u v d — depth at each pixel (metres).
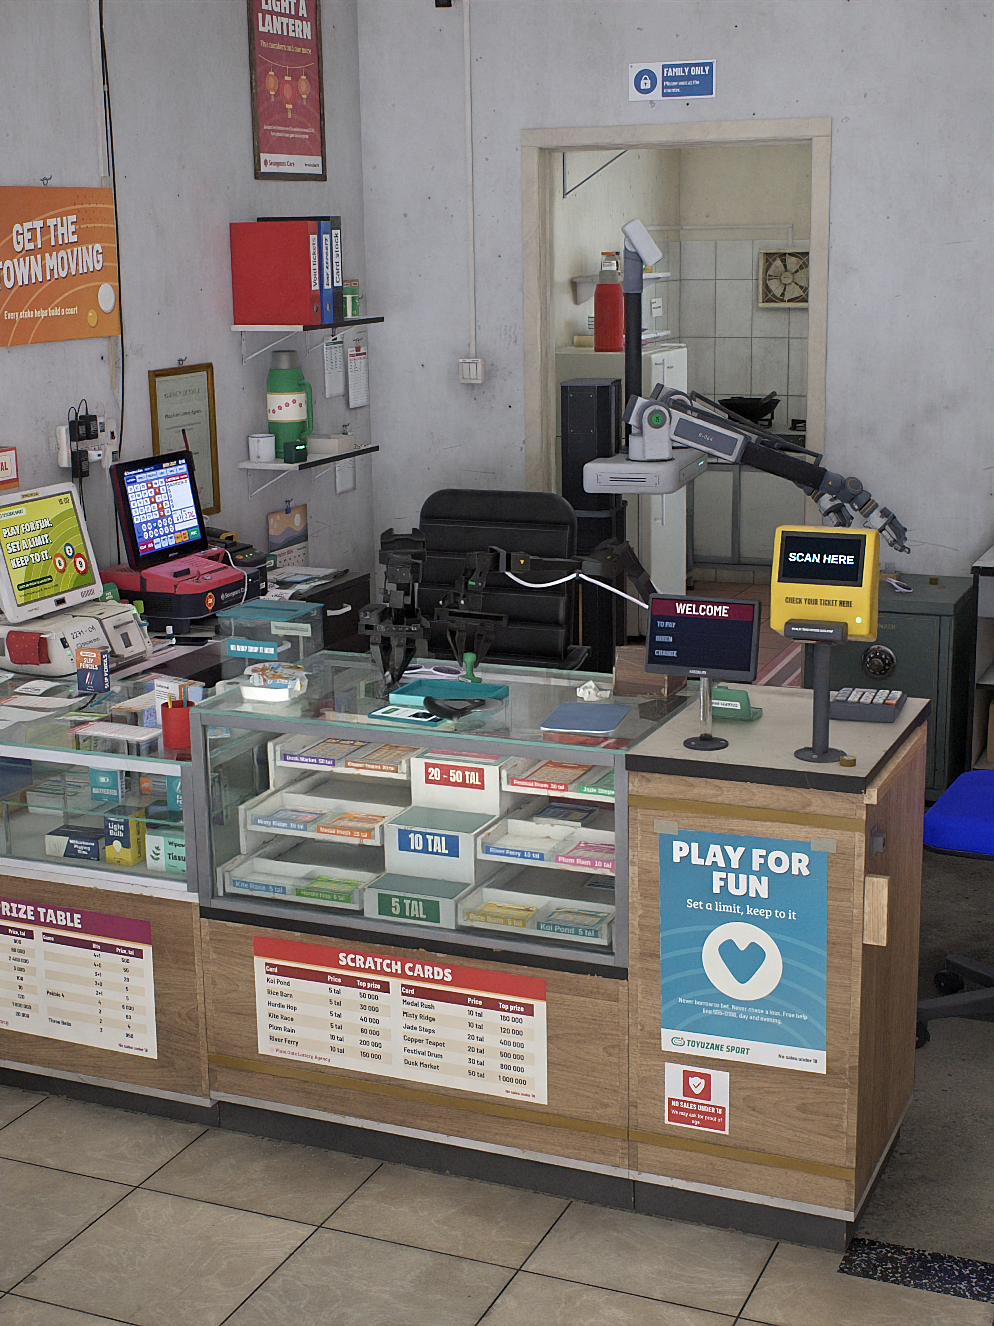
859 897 3.189
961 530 6.132
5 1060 4.039
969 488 6.093
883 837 3.205
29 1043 4.002
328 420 6.607
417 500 6.893
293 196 6.269
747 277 9.883
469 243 6.582
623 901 3.368
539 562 3.855
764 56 6.055
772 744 3.326
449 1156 3.673
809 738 3.361
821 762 3.209
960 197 5.909
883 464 6.187
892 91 5.922
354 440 6.782
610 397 5.809
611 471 5.620
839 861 3.190
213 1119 3.886
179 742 3.765
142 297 5.518
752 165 9.755
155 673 4.728
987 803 4.115
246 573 5.236
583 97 6.320
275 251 5.868
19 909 3.931
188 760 3.687
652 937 3.361
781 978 3.278
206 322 5.842
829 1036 3.266
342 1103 3.710
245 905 3.700
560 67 6.329
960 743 6.017
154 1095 3.896
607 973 3.411
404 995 3.597
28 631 4.463
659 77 6.200
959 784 4.267
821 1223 3.384
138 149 5.443
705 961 3.329
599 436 5.805
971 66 5.813
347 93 6.554
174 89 5.587
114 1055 3.916
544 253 6.526
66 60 5.107
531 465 6.671
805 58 6.005
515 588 5.182
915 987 3.714
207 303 5.839
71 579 4.671
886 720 3.448
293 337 6.340
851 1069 3.263
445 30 6.461
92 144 5.242
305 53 6.257
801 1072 3.302
